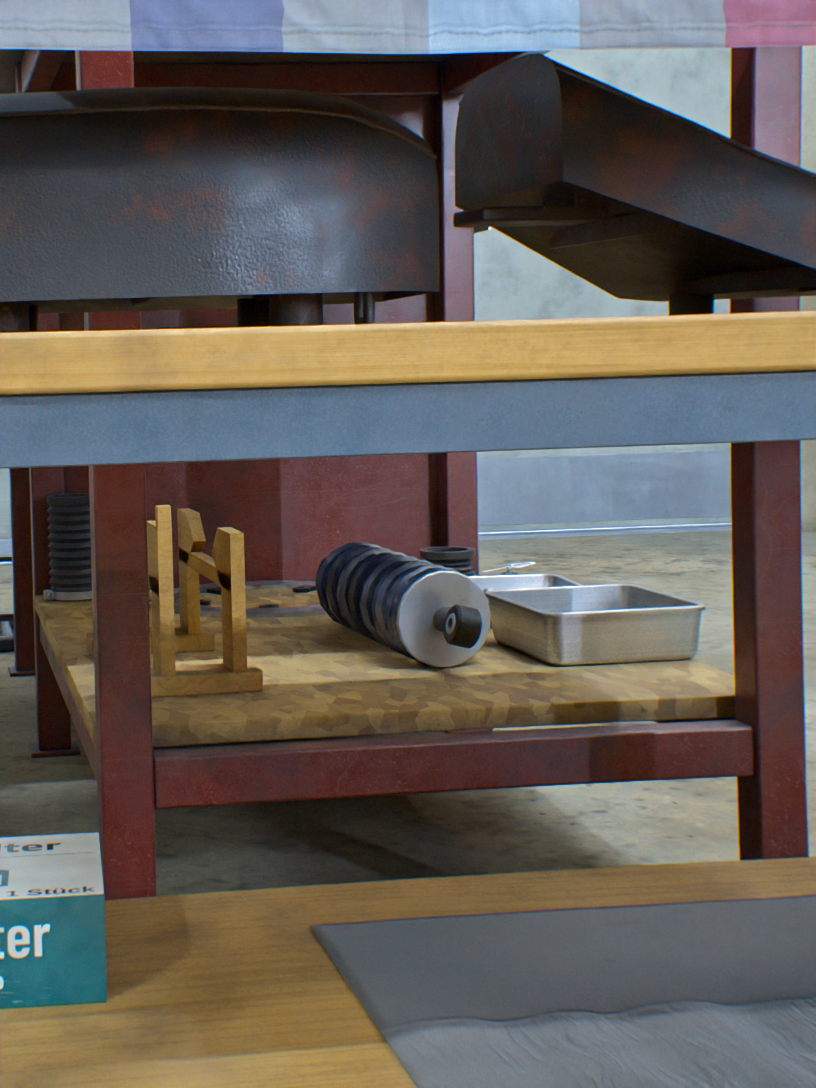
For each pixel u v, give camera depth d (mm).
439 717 1445
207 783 1382
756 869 1269
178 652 1741
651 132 903
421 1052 941
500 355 752
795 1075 910
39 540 2185
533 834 1802
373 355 744
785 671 1442
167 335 731
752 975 1061
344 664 1655
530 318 4536
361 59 2202
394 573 1681
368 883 1246
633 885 1234
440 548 2219
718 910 1175
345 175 832
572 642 1614
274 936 1140
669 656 1636
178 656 1720
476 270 4508
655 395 767
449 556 2162
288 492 2271
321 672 1617
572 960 1085
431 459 2297
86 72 1336
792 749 1446
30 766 2147
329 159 831
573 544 4339
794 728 1446
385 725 1438
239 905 1204
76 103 833
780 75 1417
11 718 2431
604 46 745
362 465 2284
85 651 1764
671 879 1247
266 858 1736
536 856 1726
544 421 761
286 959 1098
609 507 4591
